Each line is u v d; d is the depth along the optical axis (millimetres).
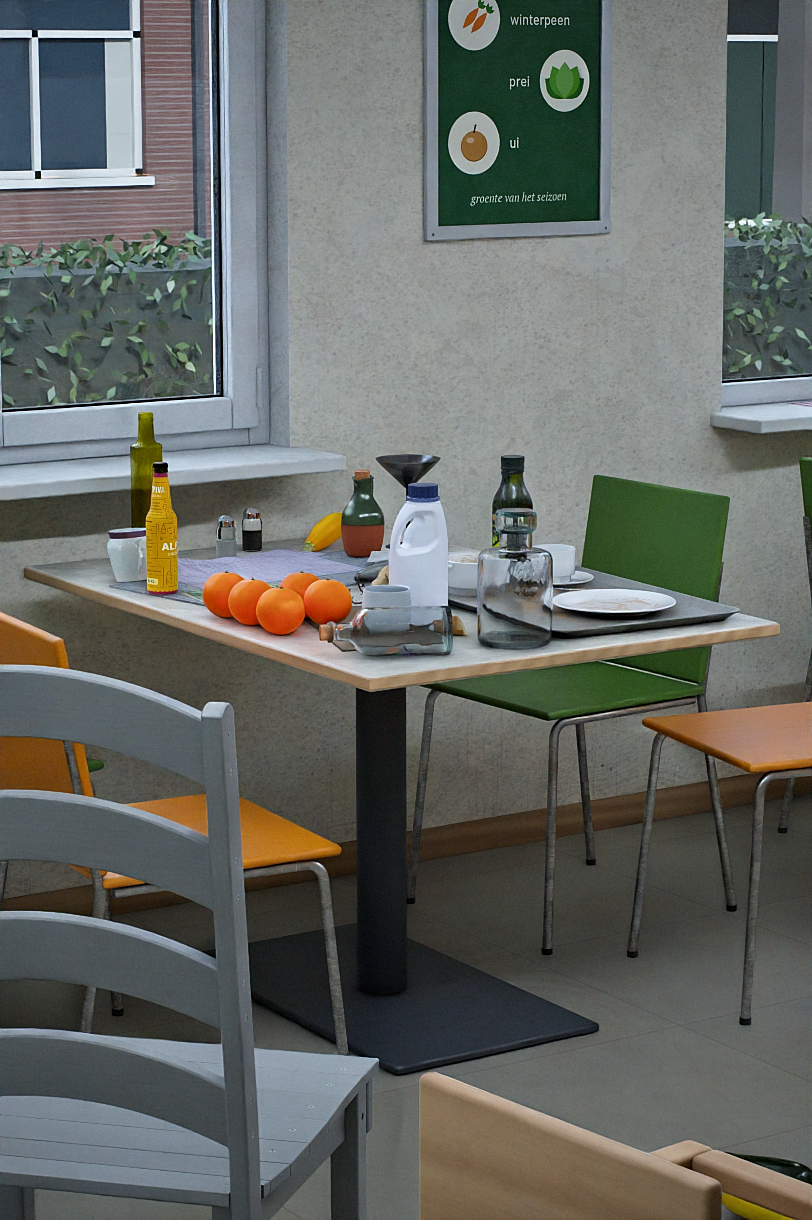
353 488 5890
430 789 6108
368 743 5095
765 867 6063
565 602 4884
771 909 5758
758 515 6483
